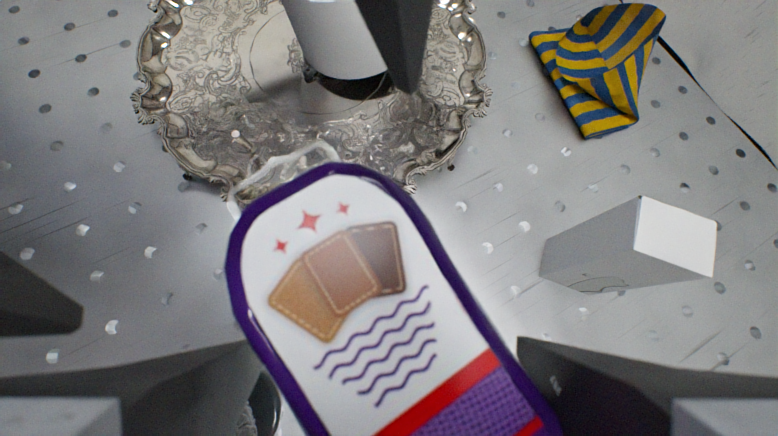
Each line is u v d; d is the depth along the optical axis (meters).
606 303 0.361
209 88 0.384
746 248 0.393
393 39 0.076
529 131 0.422
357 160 0.369
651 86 0.457
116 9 0.435
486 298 0.354
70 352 0.312
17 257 0.334
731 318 0.366
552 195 0.396
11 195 0.353
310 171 0.089
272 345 0.079
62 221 0.348
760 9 0.386
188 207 0.362
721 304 0.370
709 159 0.427
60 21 0.424
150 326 0.323
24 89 0.391
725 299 0.372
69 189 0.367
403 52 0.076
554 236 0.361
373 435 0.077
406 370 0.080
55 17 0.425
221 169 0.352
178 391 0.064
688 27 0.454
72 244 0.342
